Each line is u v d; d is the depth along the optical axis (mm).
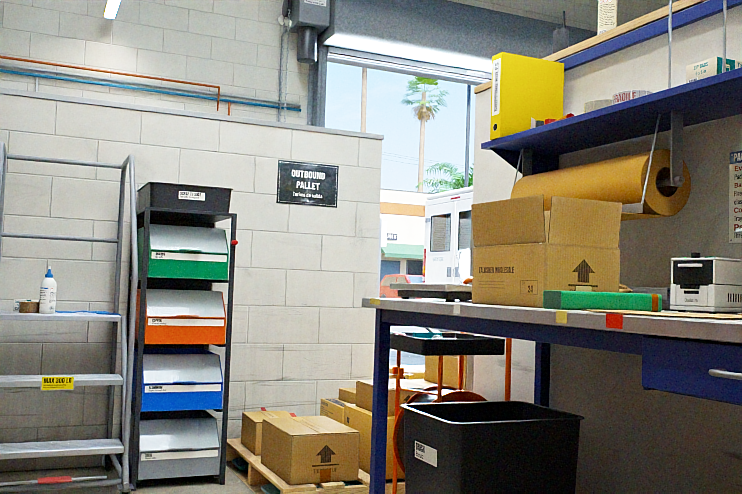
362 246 4407
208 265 3553
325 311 4302
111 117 3874
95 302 3811
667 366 1326
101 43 6231
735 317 1412
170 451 3453
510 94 2633
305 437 3133
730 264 1843
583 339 1579
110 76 6250
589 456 2564
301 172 4271
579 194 2282
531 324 1744
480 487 2191
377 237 4448
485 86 3279
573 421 2323
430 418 2283
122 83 6287
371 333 4411
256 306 4142
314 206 4298
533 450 2265
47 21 6072
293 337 4220
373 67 7354
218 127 4093
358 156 4418
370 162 4447
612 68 2564
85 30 6185
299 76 6912
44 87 6045
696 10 2206
